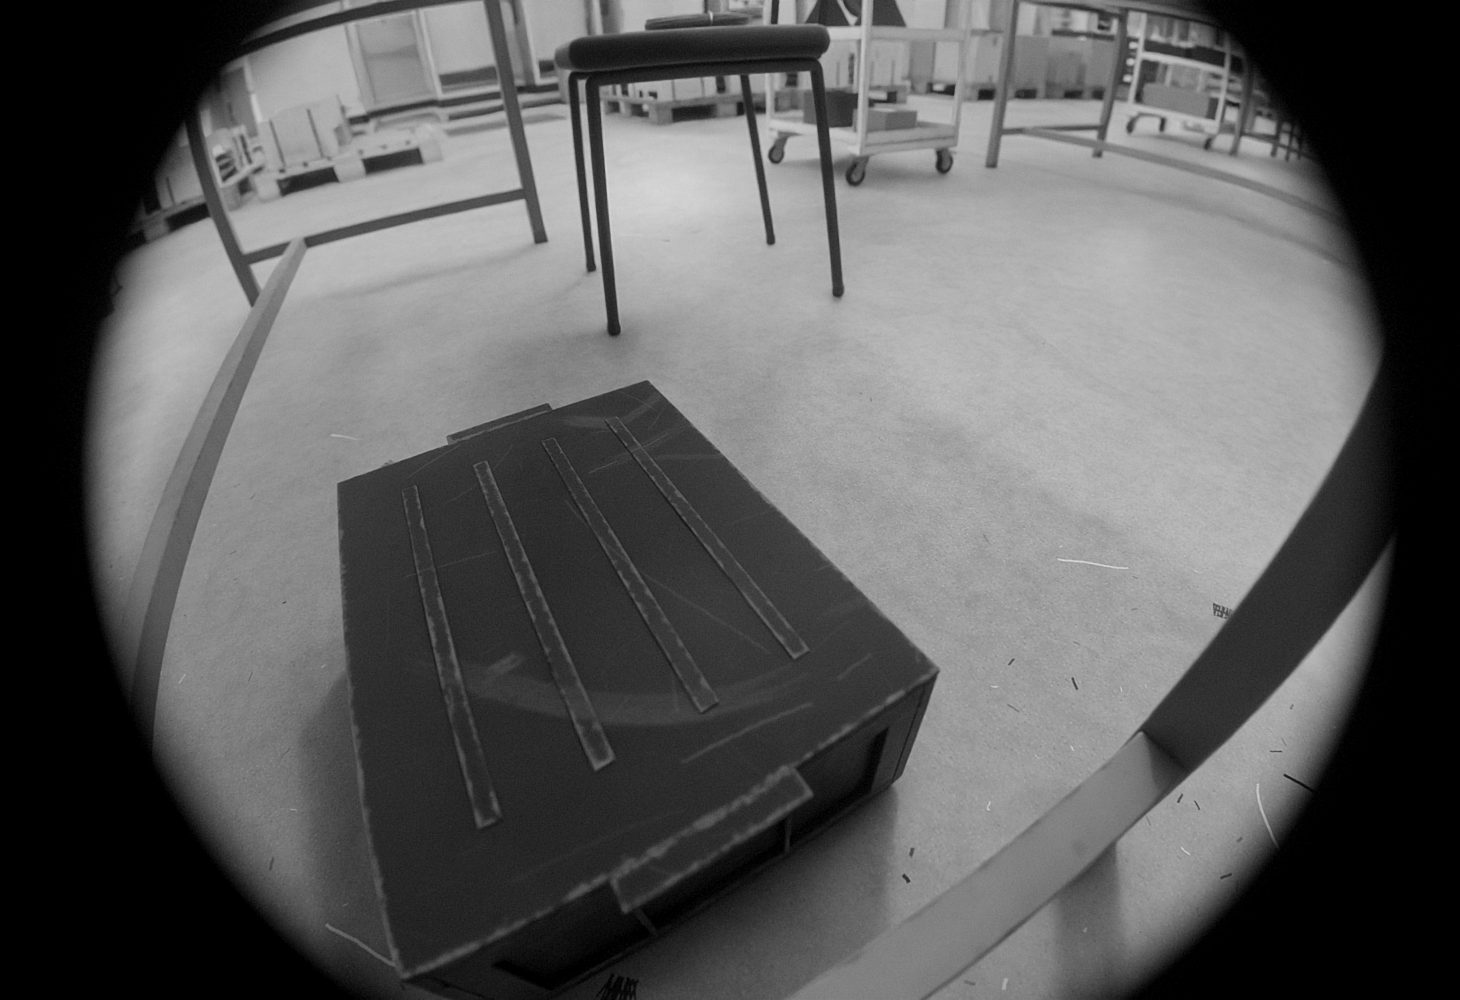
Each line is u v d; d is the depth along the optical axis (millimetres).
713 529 405
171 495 473
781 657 322
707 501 429
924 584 553
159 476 757
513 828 252
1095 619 508
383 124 6506
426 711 301
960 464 697
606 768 275
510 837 249
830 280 1203
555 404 851
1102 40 5198
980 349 932
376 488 459
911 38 1662
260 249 1211
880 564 576
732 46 796
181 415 903
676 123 3602
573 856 243
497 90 5627
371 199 2322
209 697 468
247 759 422
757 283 1206
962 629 510
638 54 767
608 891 242
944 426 762
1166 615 505
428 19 5181
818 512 640
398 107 6564
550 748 284
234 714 456
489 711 301
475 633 342
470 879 234
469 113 6125
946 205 1676
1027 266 1242
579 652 330
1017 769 408
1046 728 431
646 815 257
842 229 1497
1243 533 579
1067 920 323
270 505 691
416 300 1244
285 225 2112
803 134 2033
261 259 1223
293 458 773
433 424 824
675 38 769
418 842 246
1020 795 392
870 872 360
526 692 310
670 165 2358
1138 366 875
